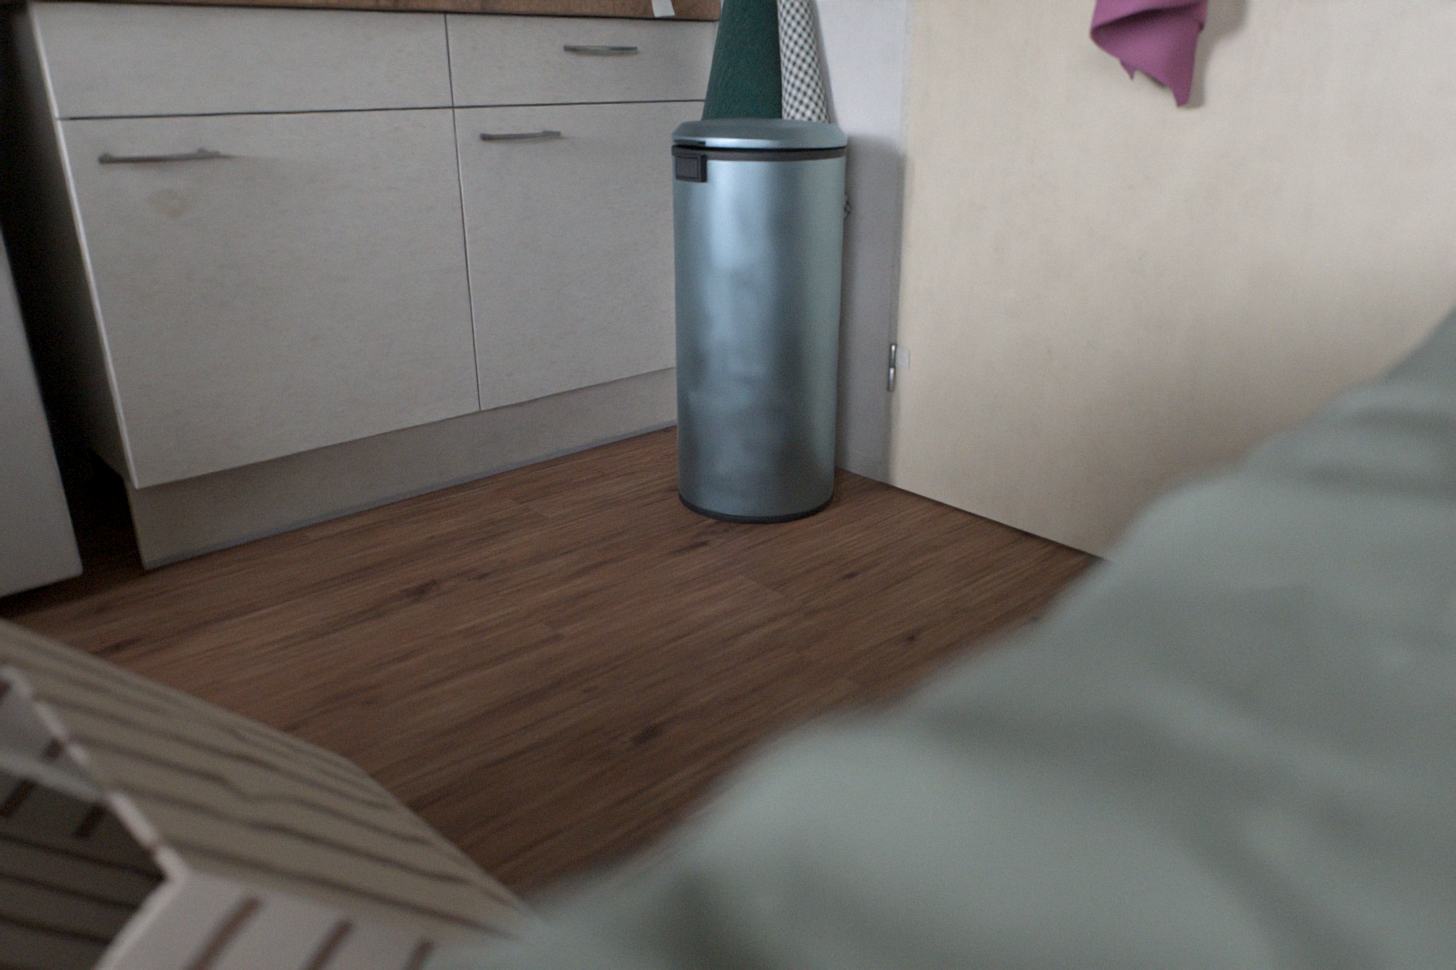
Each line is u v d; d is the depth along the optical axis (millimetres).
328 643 1544
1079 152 1646
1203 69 1484
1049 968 174
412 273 1880
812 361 1863
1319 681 245
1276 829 197
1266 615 277
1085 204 1660
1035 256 1746
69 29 1454
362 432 1897
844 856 200
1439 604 274
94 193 1525
